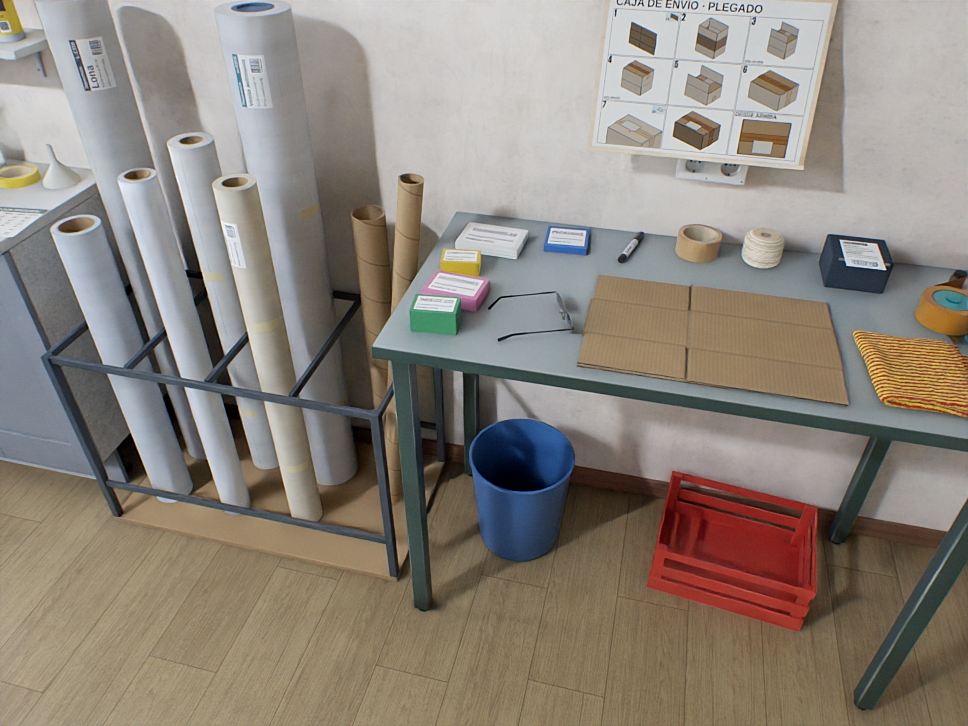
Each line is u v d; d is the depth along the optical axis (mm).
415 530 1770
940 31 1399
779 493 2181
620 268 1652
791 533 2138
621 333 1440
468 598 2011
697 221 1741
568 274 1631
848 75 1481
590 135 1568
